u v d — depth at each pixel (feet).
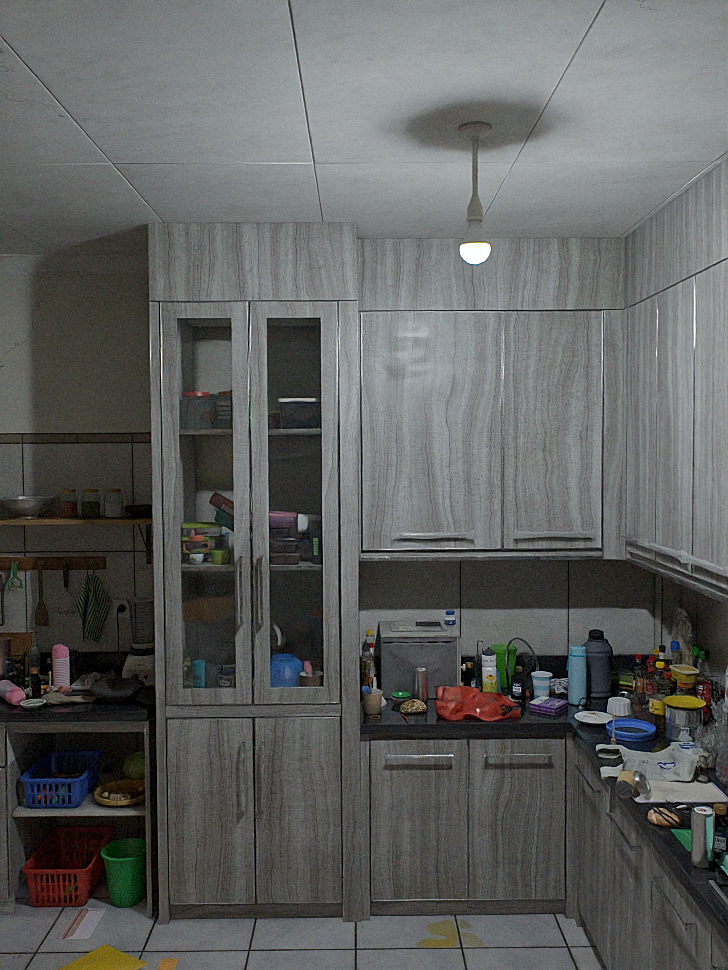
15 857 11.846
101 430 13.245
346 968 10.514
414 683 12.264
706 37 6.115
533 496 12.193
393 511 12.185
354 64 6.514
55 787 12.558
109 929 11.393
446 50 6.290
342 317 11.177
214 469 13.253
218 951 10.885
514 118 7.621
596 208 10.569
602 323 12.095
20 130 7.834
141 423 13.246
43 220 10.976
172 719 11.386
